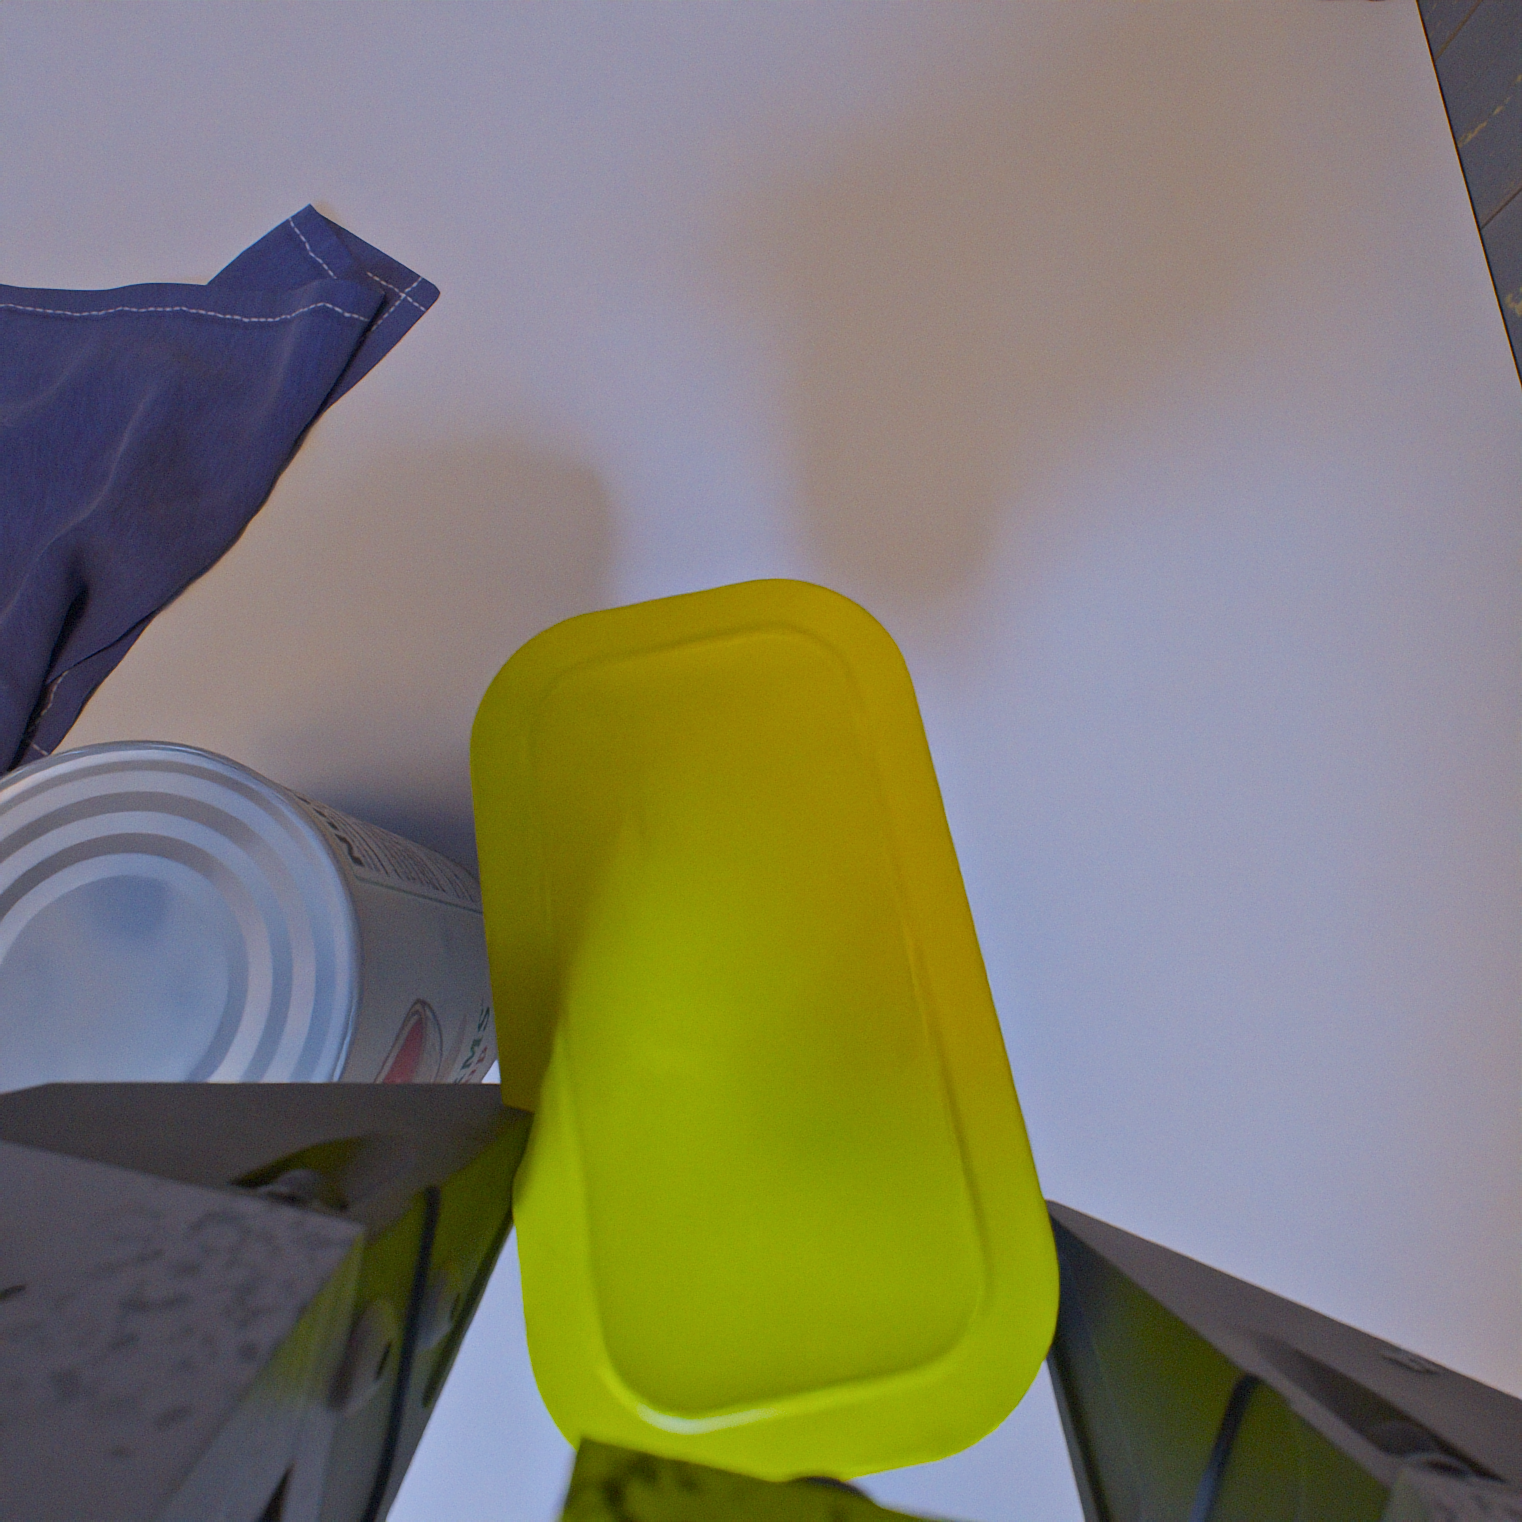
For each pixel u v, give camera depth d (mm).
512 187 317
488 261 310
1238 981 261
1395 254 321
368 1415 63
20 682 258
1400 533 296
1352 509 297
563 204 316
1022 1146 95
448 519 288
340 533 286
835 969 101
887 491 294
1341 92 336
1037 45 338
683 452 295
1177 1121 252
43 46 326
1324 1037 259
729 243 314
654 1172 96
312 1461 51
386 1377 66
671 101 328
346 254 306
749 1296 92
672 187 319
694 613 116
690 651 114
